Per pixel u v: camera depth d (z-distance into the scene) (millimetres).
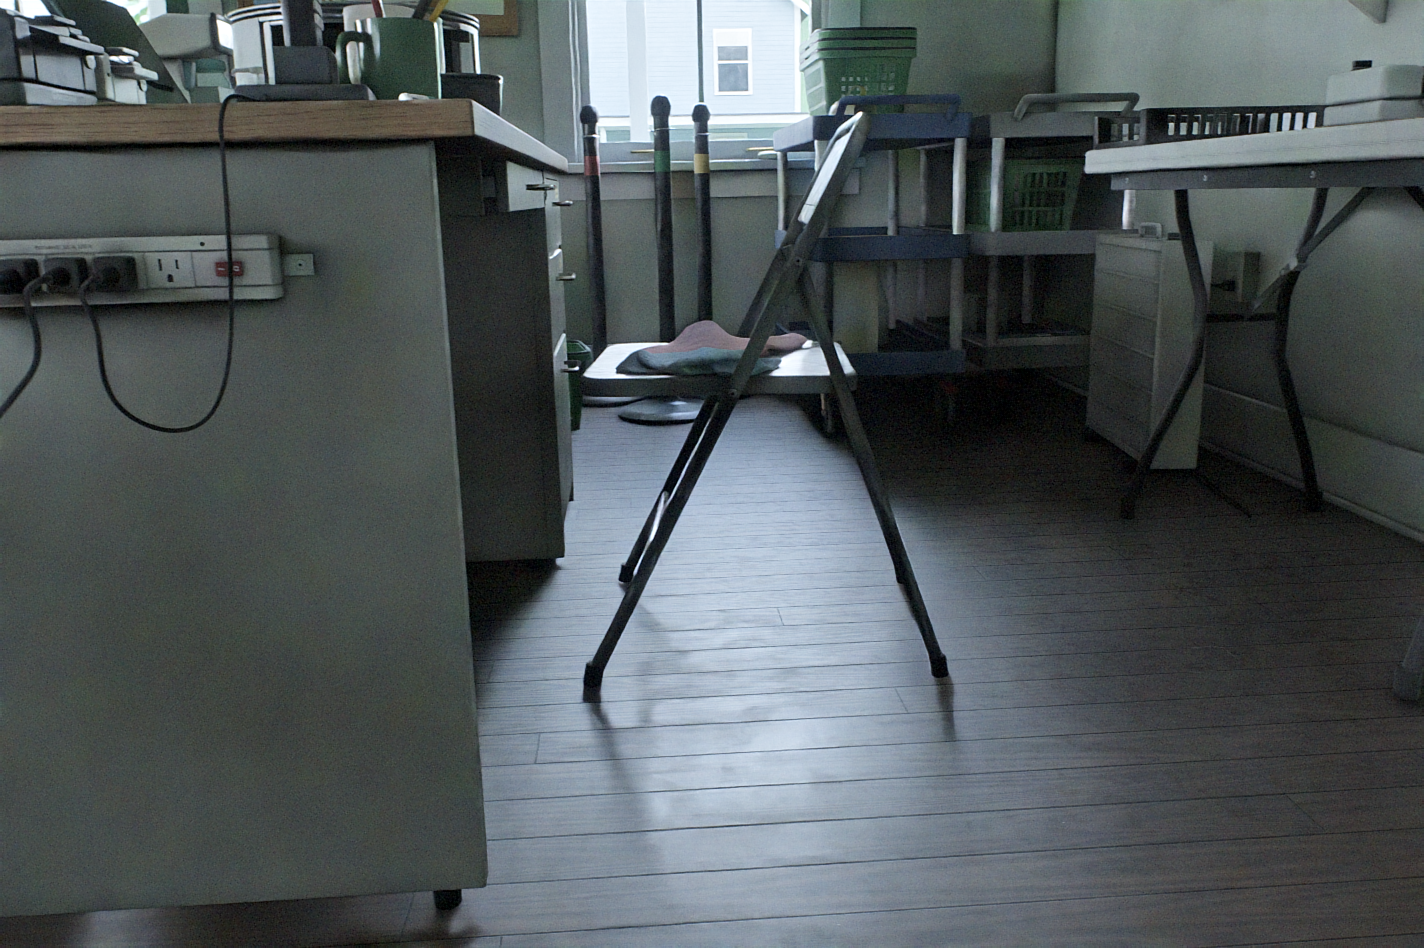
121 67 1145
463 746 1072
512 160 1521
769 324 1482
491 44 3817
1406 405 2226
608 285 4025
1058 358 3275
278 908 1117
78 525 999
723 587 2001
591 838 1226
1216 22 2881
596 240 3748
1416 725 1439
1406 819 1228
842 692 1570
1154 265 2611
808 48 3551
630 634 1796
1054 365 3278
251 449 994
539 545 2109
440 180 1343
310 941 1066
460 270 1987
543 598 1966
